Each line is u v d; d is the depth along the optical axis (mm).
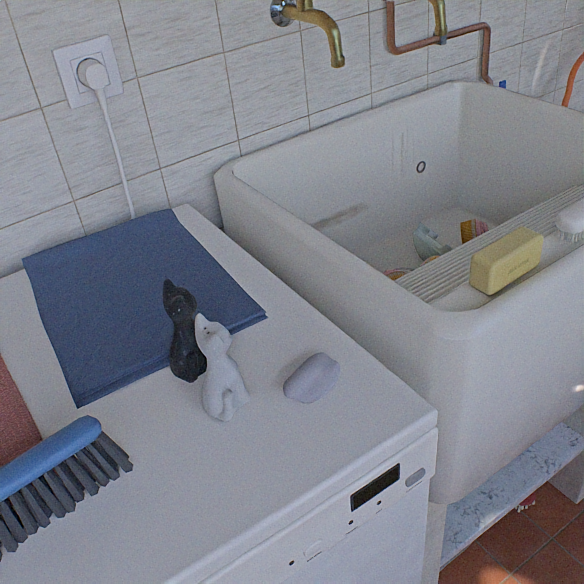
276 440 569
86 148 887
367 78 1120
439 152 1261
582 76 1500
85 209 932
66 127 855
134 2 825
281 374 638
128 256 851
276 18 950
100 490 544
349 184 1160
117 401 633
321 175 1110
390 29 1072
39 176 867
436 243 1162
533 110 1086
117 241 883
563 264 686
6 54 765
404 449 577
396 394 598
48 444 502
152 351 679
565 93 1369
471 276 679
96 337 713
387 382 612
